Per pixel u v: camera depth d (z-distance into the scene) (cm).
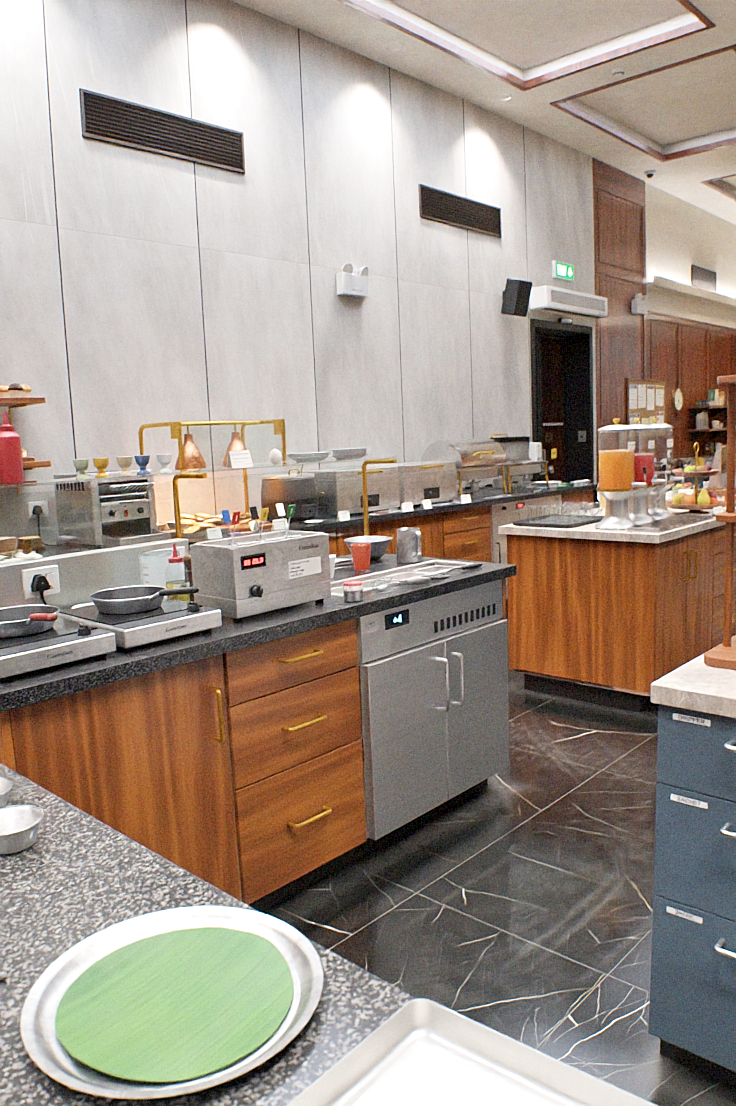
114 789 199.6
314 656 240.7
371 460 352.7
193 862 218.5
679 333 1022.9
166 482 501.2
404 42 575.3
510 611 451.1
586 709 417.0
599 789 323.3
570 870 264.2
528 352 777.4
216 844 223.7
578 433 879.9
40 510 440.3
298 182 558.5
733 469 172.6
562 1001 202.0
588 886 254.1
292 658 239.3
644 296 931.2
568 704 426.0
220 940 82.5
